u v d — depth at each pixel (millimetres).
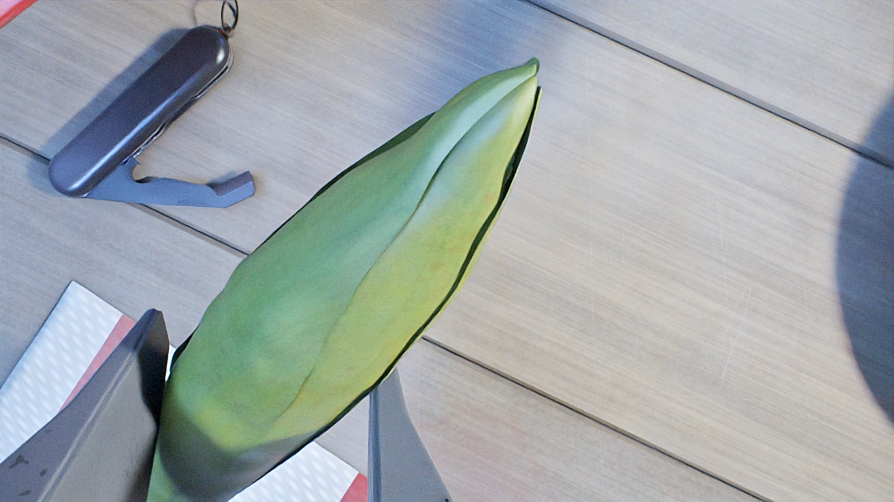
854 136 279
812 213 280
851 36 279
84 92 292
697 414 283
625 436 286
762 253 281
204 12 290
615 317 284
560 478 286
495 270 286
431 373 287
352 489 288
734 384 282
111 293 293
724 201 282
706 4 281
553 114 284
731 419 282
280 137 289
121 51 292
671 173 282
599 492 285
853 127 279
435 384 287
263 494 289
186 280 291
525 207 285
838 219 280
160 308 292
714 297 282
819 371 281
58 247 294
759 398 282
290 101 289
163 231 292
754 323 282
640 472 284
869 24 278
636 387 284
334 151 288
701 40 281
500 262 286
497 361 286
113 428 112
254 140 290
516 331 286
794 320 281
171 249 292
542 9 285
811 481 281
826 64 279
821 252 280
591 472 285
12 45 294
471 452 287
